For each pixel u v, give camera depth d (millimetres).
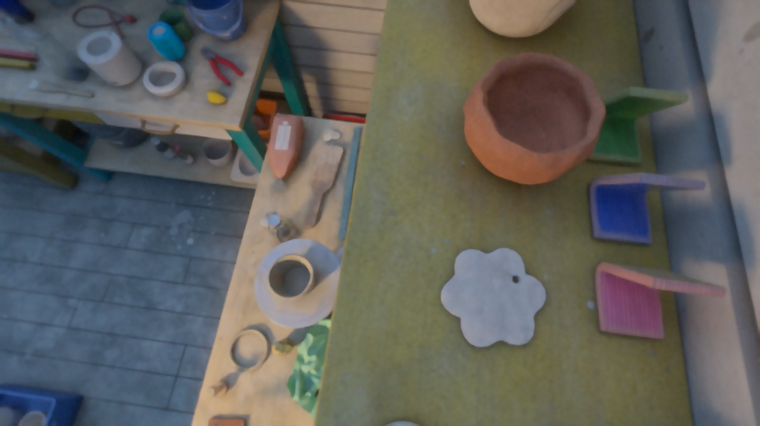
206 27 1233
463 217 240
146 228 1933
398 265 228
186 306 1797
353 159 1096
